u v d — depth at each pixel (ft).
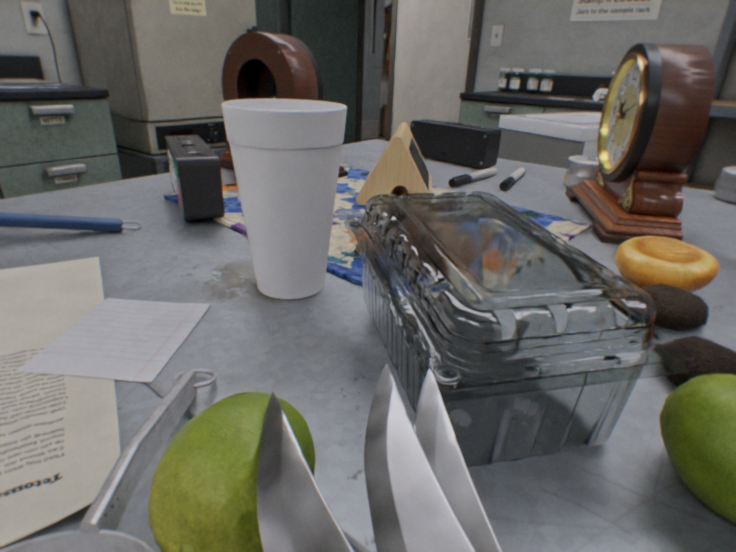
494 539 0.427
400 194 1.389
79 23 6.896
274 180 1.049
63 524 0.620
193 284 1.277
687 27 7.423
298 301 1.209
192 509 0.485
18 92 5.189
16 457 0.715
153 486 0.528
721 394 0.642
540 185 2.498
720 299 1.308
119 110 6.934
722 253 1.645
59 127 5.631
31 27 6.729
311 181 1.072
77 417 0.796
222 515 0.483
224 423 0.541
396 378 0.929
